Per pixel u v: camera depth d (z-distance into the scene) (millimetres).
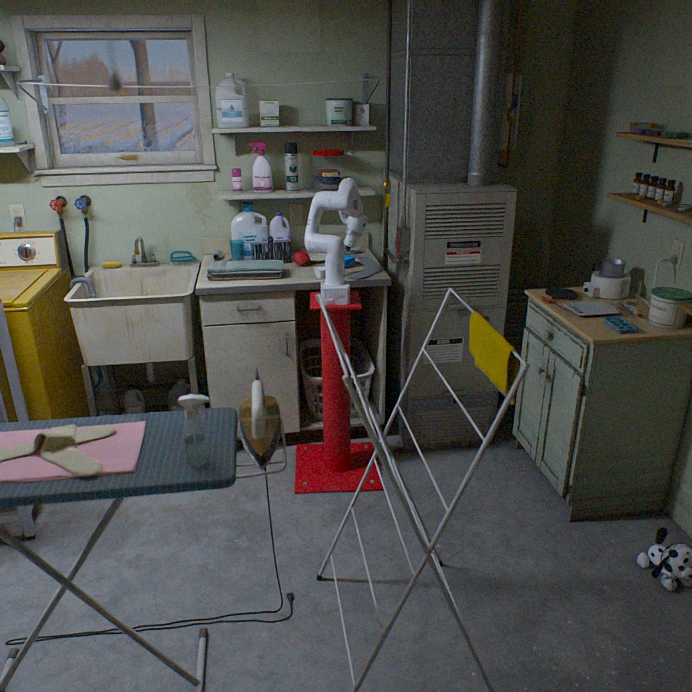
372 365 3307
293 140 3248
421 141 2852
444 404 3146
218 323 2938
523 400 3032
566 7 3194
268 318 2965
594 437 2537
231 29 3007
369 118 3262
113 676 1988
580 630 2151
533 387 2909
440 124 2833
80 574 2412
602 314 2564
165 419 1760
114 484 1471
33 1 2837
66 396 3031
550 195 3571
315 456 3164
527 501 2830
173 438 1664
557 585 2349
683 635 2123
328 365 2818
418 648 2089
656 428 2568
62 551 2533
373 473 3022
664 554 2325
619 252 2987
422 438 3206
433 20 2662
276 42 3058
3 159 3073
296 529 2661
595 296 2797
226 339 2974
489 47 2623
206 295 2878
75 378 3195
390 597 2302
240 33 3019
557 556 2496
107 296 3309
